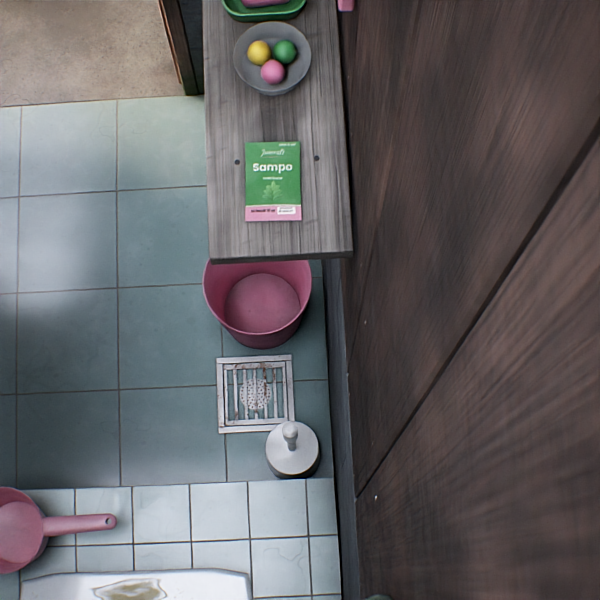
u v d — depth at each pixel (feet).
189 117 7.273
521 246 0.962
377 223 2.470
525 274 0.908
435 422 1.568
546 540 0.868
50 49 7.417
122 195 7.141
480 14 1.042
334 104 3.316
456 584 1.413
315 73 3.343
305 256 3.225
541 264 0.847
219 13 3.400
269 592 5.994
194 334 6.903
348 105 3.308
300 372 6.834
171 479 6.677
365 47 2.504
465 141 1.180
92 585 5.971
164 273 7.005
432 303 1.541
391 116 1.987
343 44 3.391
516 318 0.955
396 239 2.021
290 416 6.753
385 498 2.599
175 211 7.109
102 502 6.129
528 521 0.937
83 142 7.239
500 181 0.996
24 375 6.850
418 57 1.542
